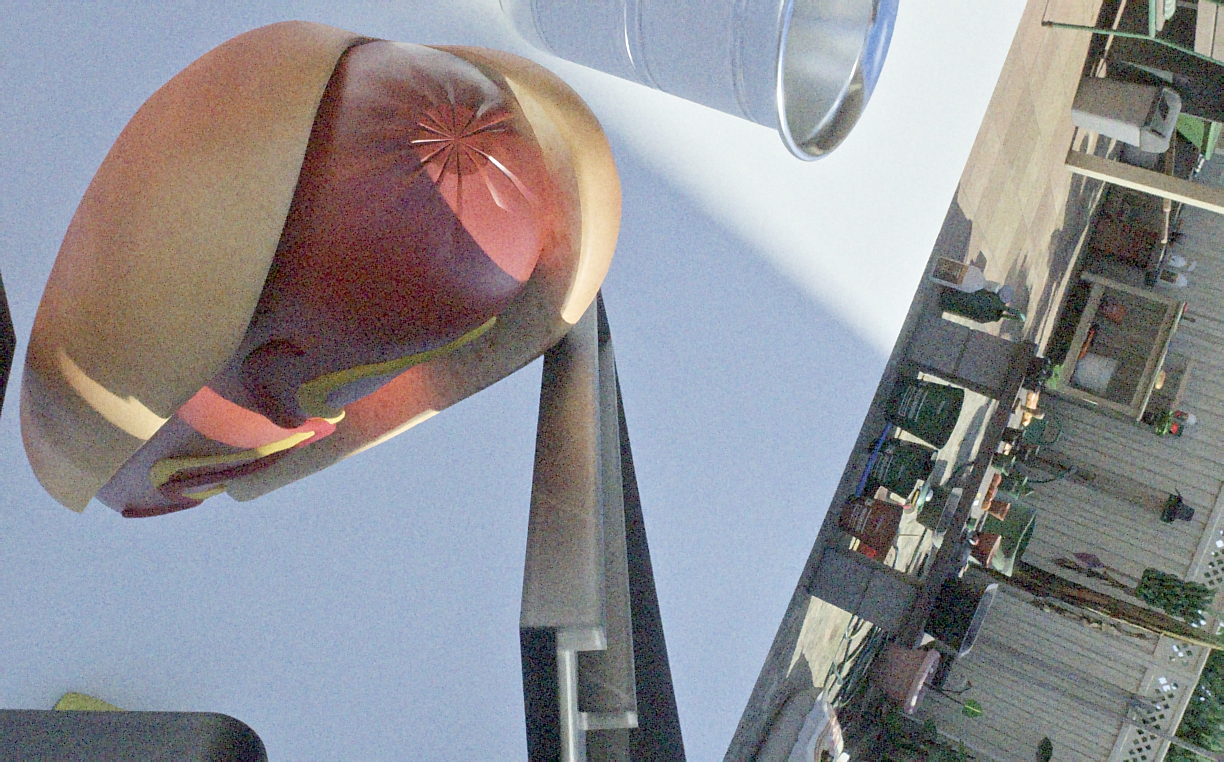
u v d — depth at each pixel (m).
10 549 0.231
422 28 0.284
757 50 0.254
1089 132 5.866
